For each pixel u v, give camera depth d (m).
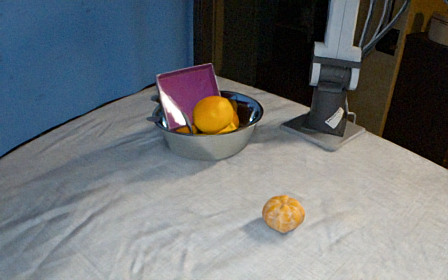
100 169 0.623
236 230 0.546
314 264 0.517
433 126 1.990
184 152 0.637
